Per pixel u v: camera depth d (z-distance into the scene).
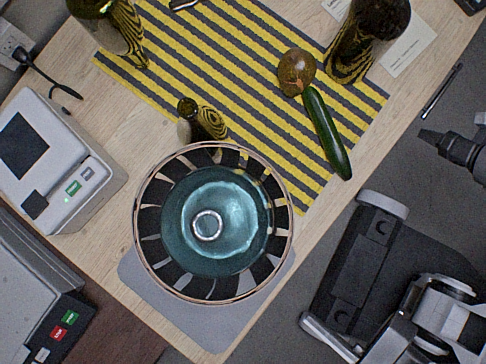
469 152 0.811
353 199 1.746
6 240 0.855
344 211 1.745
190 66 0.854
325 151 0.825
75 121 0.831
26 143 0.699
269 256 0.838
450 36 0.860
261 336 1.725
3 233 0.871
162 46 0.856
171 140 0.851
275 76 0.853
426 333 1.064
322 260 1.737
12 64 0.761
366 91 0.852
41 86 0.855
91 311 0.889
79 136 0.741
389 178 1.749
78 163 0.720
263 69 0.854
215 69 0.854
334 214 0.846
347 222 1.743
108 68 0.854
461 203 1.745
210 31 0.857
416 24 0.859
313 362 1.721
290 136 0.849
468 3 0.826
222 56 0.855
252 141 0.848
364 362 0.365
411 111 0.853
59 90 0.855
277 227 0.772
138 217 0.612
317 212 0.846
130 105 0.854
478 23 0.861
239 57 0.855
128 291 0.840
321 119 0.814
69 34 0.859
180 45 0.856
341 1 0.861
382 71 0.856
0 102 0.869
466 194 1.747
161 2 0.859
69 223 0.747
